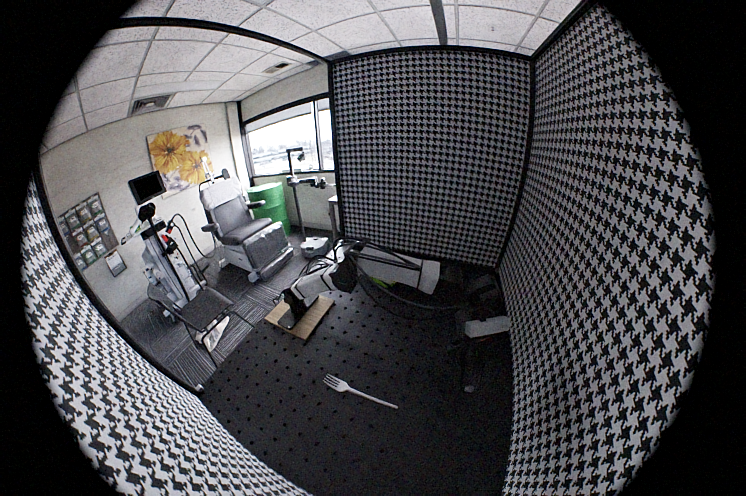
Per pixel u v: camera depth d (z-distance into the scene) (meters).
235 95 2.018
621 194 0.141
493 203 0.740
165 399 0.189
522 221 0.635
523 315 0.497
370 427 0.378
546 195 0.441
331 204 2.199
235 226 2.201
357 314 0.705
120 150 0.940
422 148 0.743
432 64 0.512
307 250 2.466
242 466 0.184
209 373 1.085
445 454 0.288
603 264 0.192
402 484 0.237
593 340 0.178
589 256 0.237
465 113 0.587
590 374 0.154
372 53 0.542
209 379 0.433
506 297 0.686
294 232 3.216
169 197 1.892
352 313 0.710
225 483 0.103
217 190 1.867
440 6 0.213
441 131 0.670
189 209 2.271
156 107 1.105
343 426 0.373
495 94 0.489
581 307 0.237
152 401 0.142
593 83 0.121
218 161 2.522
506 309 0.654
